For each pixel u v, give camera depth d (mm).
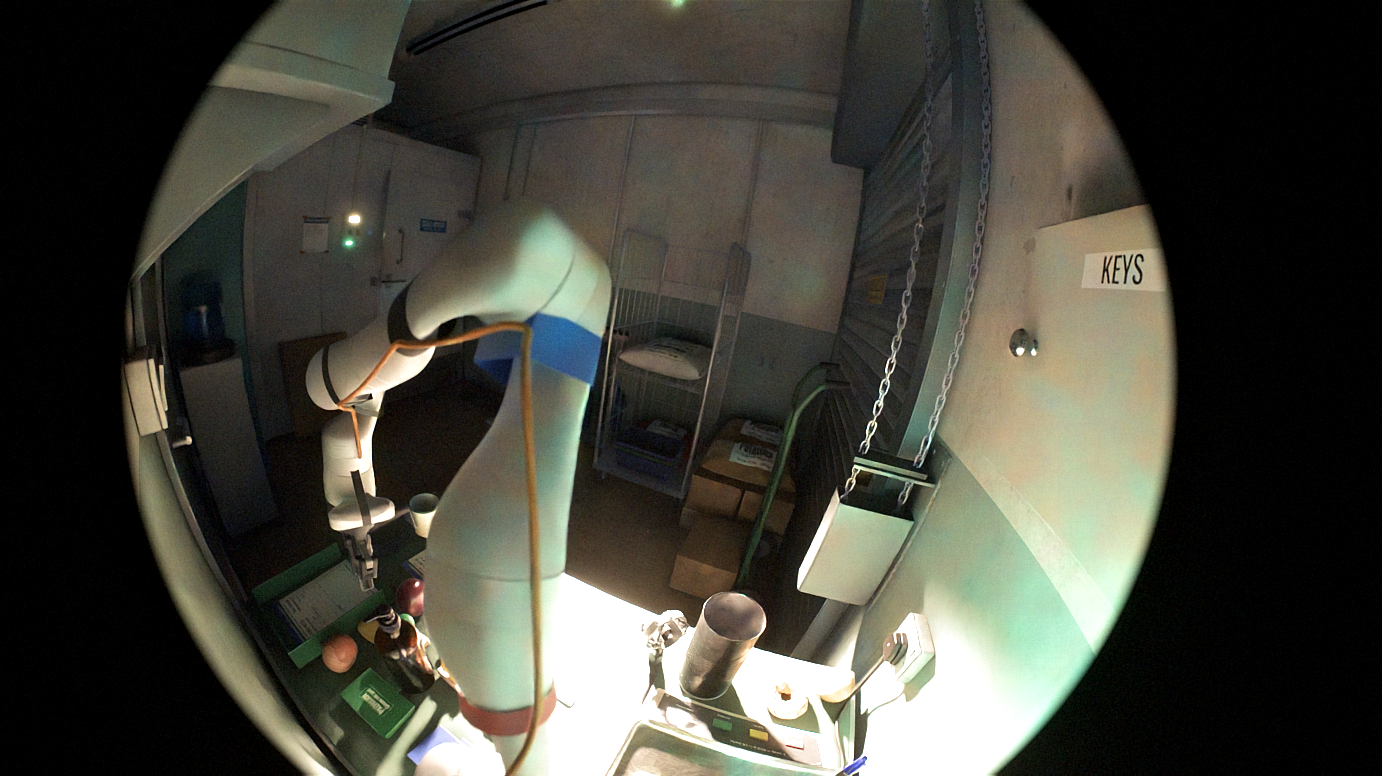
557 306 235
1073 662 132
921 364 673
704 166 2449
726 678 480
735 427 2409
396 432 2458
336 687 342
